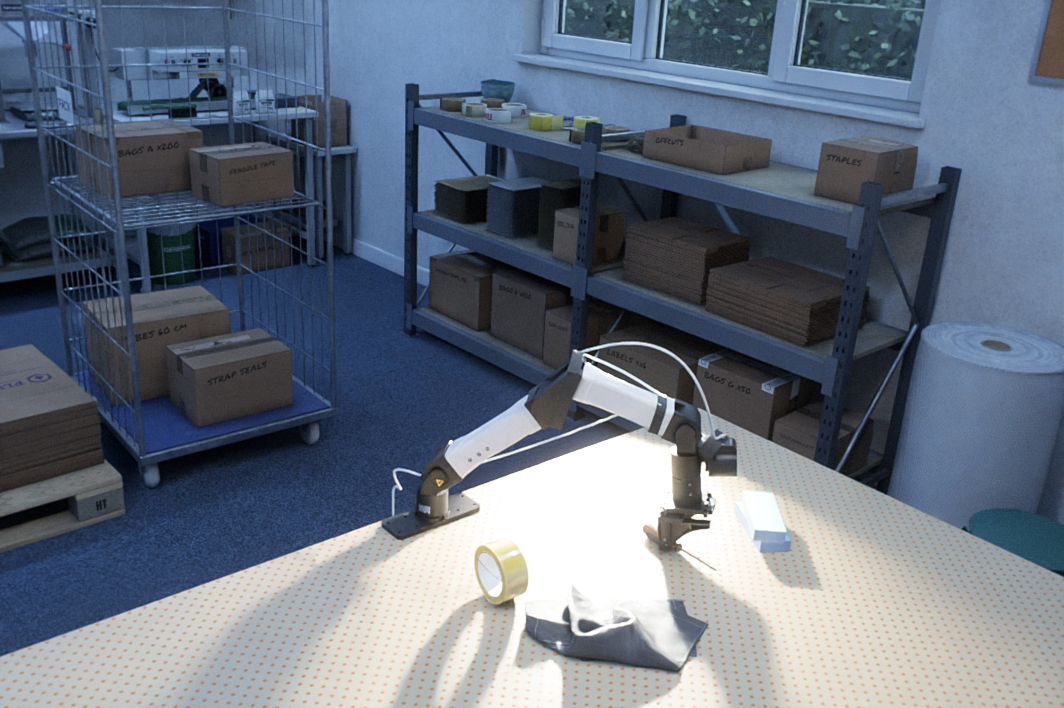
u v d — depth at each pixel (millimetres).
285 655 1599
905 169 3168
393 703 1510
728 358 3714
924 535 2044
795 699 1565
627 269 3867
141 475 3457
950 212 3280
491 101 4496
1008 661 1680
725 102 3907
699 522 1871
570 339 4039
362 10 5589
